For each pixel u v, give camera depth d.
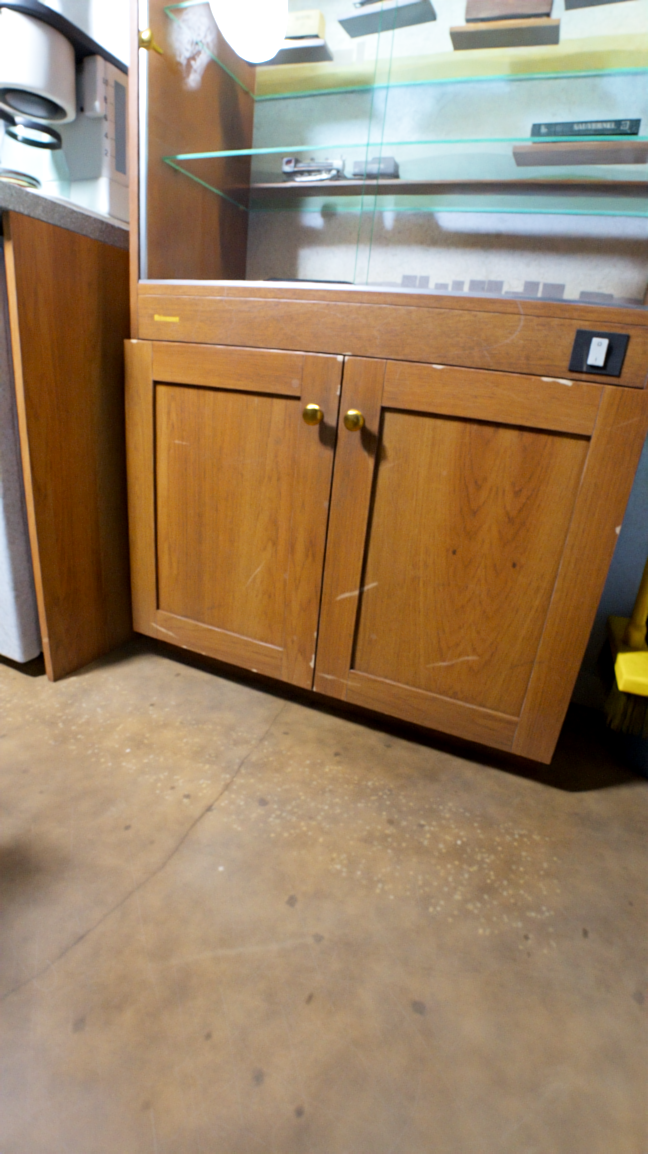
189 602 1.096
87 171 1.011
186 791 0.838
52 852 0.696
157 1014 0.529
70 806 0.776
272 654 1.043
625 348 0.685
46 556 0.987
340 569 0.929
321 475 0.890
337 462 0.872
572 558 0.777
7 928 0.591
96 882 0.664
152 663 1.192
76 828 0.739
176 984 0.560
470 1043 0.536
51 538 0.989
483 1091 0.496
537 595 0.821
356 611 0.944
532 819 0.863
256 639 1.057
